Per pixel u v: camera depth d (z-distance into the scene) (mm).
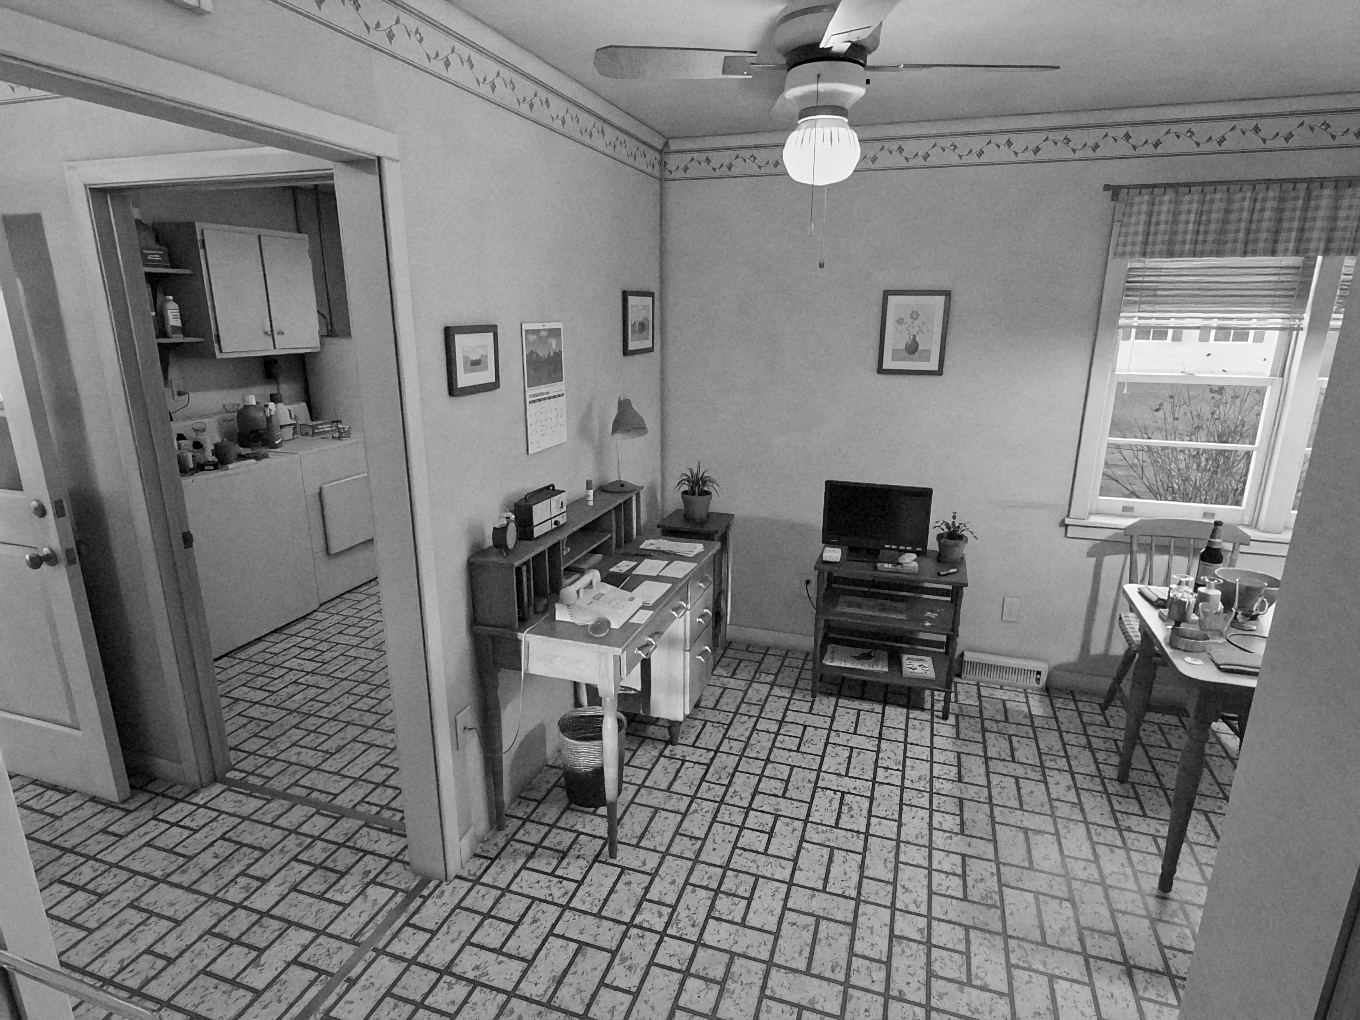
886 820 2569
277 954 2026
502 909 2181
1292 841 358
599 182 2854
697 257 3501
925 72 2413
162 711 2680
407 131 1828
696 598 2898
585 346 2867
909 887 2273
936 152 3081
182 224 3903
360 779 2776
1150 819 2582
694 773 2823
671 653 2869
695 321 3581
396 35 1762
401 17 1773
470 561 2233
